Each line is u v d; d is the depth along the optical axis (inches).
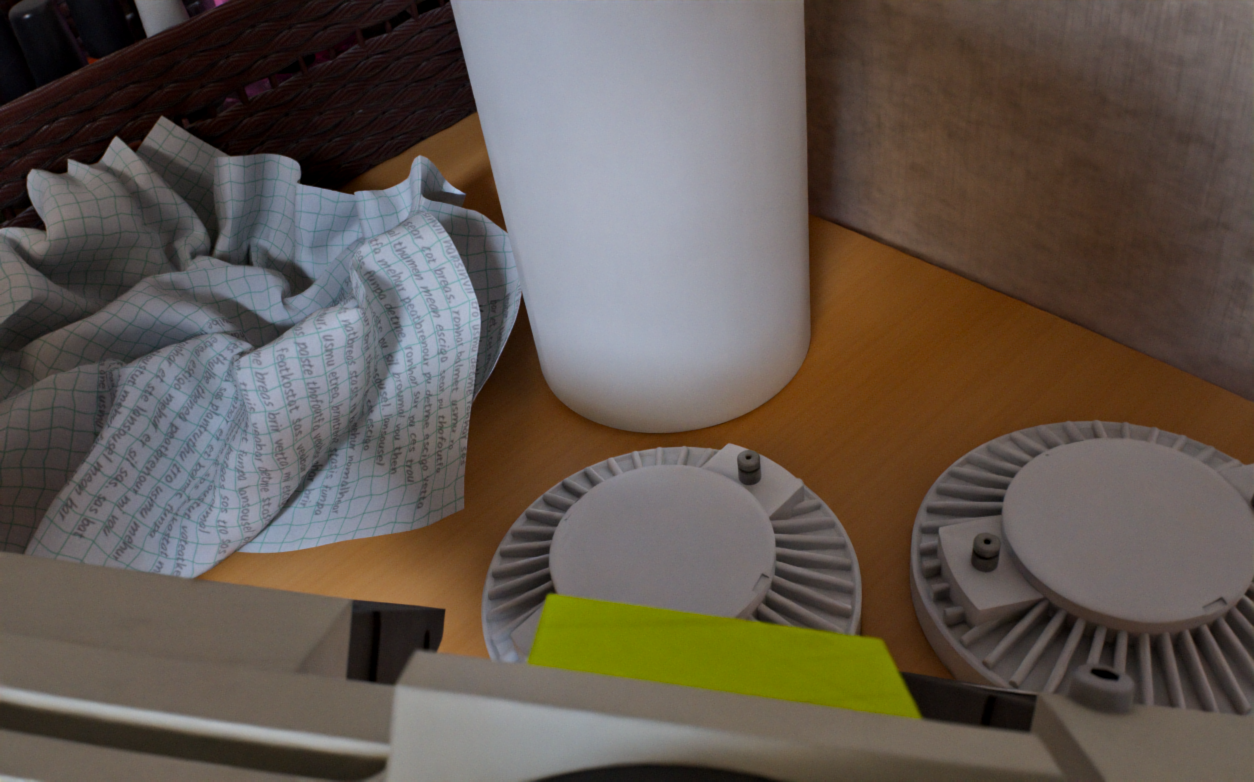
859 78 11.82
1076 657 7.57
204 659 3.90
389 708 3.61
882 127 11.95
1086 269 10.96
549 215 8.99
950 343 10.67
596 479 9.35
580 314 9.60
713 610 7.87
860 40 11.52
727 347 9.71
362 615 4.80
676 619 3.58
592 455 10.30
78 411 10.44
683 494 8.71
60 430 10.34
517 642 8.08
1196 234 9.82
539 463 10.33
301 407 9.38
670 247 8.88
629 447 10.30
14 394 10.75
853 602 8.26
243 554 10.06
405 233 9.86
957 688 5.51
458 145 14.99
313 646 4.10
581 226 8.88
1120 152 9.96
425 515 9.42
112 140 12.24
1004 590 7.78
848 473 9.66
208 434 10.26
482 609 8.73
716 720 2.92
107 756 3.21
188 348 10.26
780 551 8.37
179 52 12.42
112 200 11.60
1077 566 7.68
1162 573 7.53
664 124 8.15
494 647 8.46
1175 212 9.86
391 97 14.53
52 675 3.56
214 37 12.57
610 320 9.48
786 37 8.35
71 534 9.46
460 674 3.01
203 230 12.67
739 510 8.50
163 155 12.71
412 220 9.98
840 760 2.86
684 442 10.24
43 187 11.54
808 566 8.46
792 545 8.54
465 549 9.69
